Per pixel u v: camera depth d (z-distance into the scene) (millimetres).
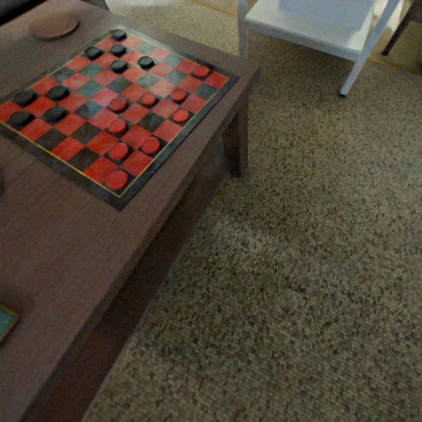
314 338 587
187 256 662
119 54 410
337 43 823
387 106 1001
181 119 343
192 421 502
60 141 318
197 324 586
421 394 547
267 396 529
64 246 257
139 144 323
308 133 904
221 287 630
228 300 616
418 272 679
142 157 314
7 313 219
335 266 673
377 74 1101
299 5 873
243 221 721
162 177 304
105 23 456
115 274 246
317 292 638
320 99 998
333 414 521
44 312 227
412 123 962
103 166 304
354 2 795
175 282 629
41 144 314
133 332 462
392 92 1046
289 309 614
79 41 425
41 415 398
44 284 238
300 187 789
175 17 1228
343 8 824
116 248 259
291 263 670
